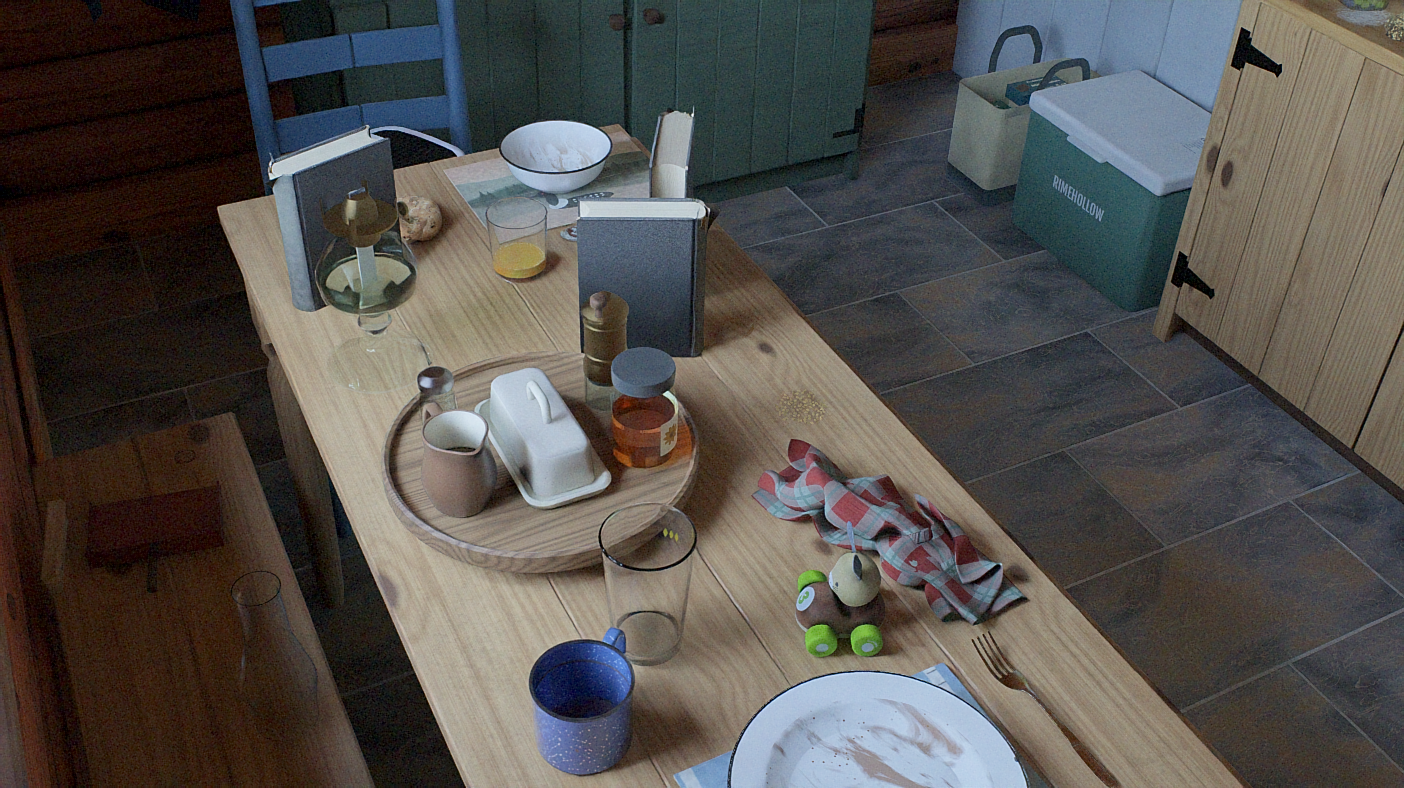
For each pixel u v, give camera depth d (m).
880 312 3.121
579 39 2.968
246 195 3.323
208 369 2.884
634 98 3.119
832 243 3.342
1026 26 3.470
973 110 3.420
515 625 1.365
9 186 3.075
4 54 2.917
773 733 1.243
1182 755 1.265
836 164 3.582
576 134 2.063
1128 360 3.008
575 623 1.371
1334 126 2.499
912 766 1.238
